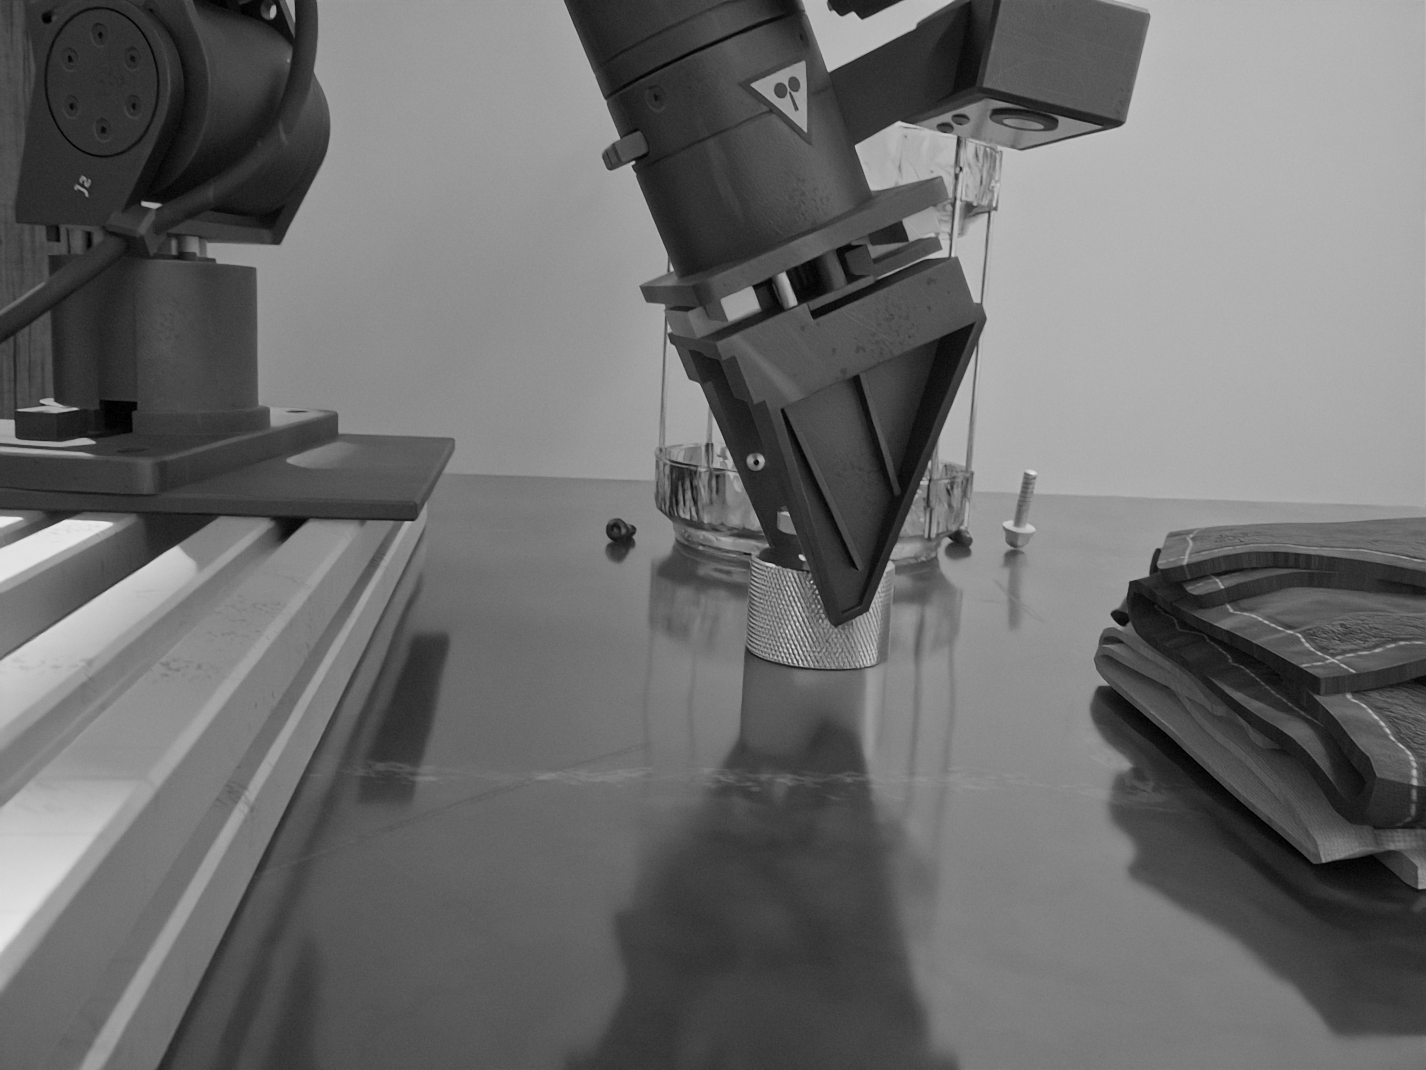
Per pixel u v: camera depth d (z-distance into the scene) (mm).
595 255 777
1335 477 872
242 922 208
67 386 409
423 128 751
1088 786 293
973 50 352
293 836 242
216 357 416
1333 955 217
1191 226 827
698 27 330
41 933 124
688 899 225
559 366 786
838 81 359
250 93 393
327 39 735
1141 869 248
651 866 237
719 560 546
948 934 217
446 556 523
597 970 199
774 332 331
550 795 270
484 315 774
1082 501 815
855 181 355
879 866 243
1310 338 852
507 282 773
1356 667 270
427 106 749
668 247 366
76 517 340
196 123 380
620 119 354
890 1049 181
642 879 232
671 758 296
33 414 375
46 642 219
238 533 330
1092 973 206
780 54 337
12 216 1875
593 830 252
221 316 416
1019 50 345
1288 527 348
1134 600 361
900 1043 183
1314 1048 188
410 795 266
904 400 365
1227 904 235
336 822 250
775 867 240
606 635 407
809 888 232
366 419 775
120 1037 149
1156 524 728
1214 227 829
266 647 228
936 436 354
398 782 272
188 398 411
